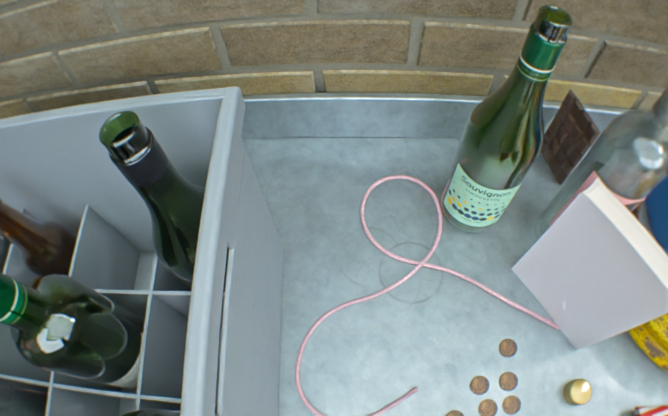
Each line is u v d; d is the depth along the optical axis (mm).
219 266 222
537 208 516
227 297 267
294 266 498
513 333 448
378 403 424
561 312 428
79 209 402
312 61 474
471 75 481
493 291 466
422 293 476
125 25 414
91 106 272
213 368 202
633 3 348
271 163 565
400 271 489
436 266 483
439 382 430
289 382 438
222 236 230
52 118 271
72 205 393
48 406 304
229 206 245
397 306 470
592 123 428
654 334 379
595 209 309
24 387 373
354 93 509
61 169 332
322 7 402
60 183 353
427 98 501
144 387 319
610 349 428
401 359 444
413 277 485
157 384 344
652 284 284
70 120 274
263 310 372
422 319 462
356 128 559
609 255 319
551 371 425
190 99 266
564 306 417
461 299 470
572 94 449
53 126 278
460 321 458
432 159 556
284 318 471
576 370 422
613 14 366
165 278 379
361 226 517
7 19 382
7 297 209
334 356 449
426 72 484
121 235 461
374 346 452
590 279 357
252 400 311
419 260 494
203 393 186
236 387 269
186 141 306
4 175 335
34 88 496
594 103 497
